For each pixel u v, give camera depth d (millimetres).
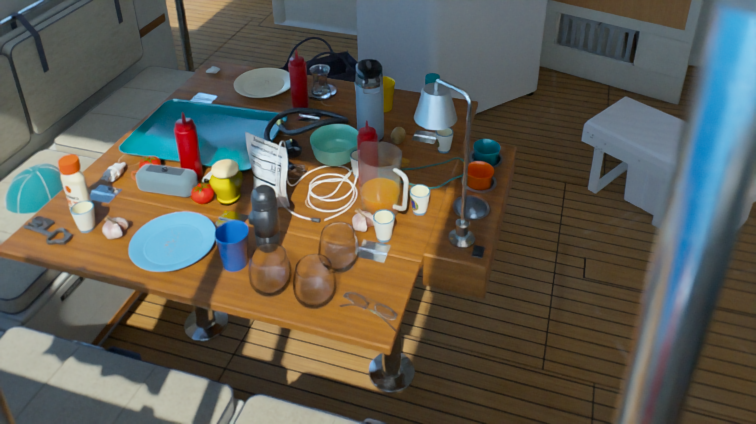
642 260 2680
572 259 2682
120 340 2364
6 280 1970
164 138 2081
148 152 2020
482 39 3326
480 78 3434
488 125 3484
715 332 2389
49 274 2028
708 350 2325
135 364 1732
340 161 1923
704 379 2229
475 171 1887
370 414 2123
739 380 2226
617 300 2509
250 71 2409
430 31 3147
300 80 2159
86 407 1619
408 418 2112
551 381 2222
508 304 2489
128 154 2001
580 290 2548
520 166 3189
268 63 4058
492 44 3381
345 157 1921
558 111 3599
